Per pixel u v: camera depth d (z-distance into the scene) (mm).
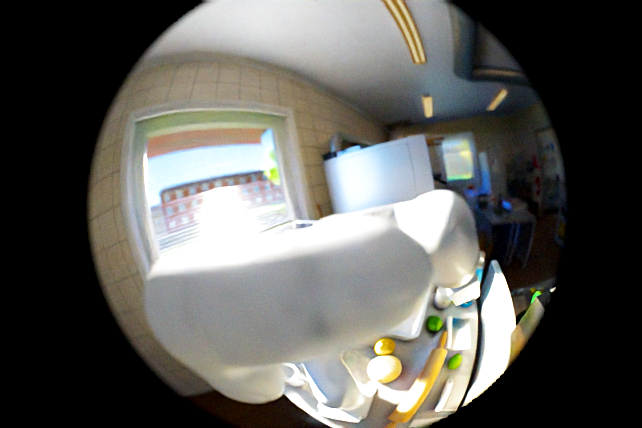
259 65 834
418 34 453
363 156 1098
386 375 198
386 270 54
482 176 2373
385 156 987
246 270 51
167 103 350
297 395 173
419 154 823
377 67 1148
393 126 3406
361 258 58
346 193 1293
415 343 299
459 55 411
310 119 1365
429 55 732
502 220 835
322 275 53
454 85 1168
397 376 190
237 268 52
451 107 1975
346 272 53
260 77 887
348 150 1205
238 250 65
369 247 62
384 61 1021
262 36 506
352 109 2136
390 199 1049
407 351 280
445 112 2297
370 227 75
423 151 799
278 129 1067
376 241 64
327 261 57
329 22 486
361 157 1112
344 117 1898
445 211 90
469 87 1044
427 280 55
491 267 287
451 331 256
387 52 857
